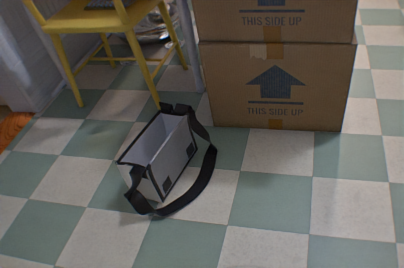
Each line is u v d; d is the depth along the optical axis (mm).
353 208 1034
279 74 1127
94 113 1555
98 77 1777
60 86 1743
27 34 1527
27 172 1334
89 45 1967
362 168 1139
